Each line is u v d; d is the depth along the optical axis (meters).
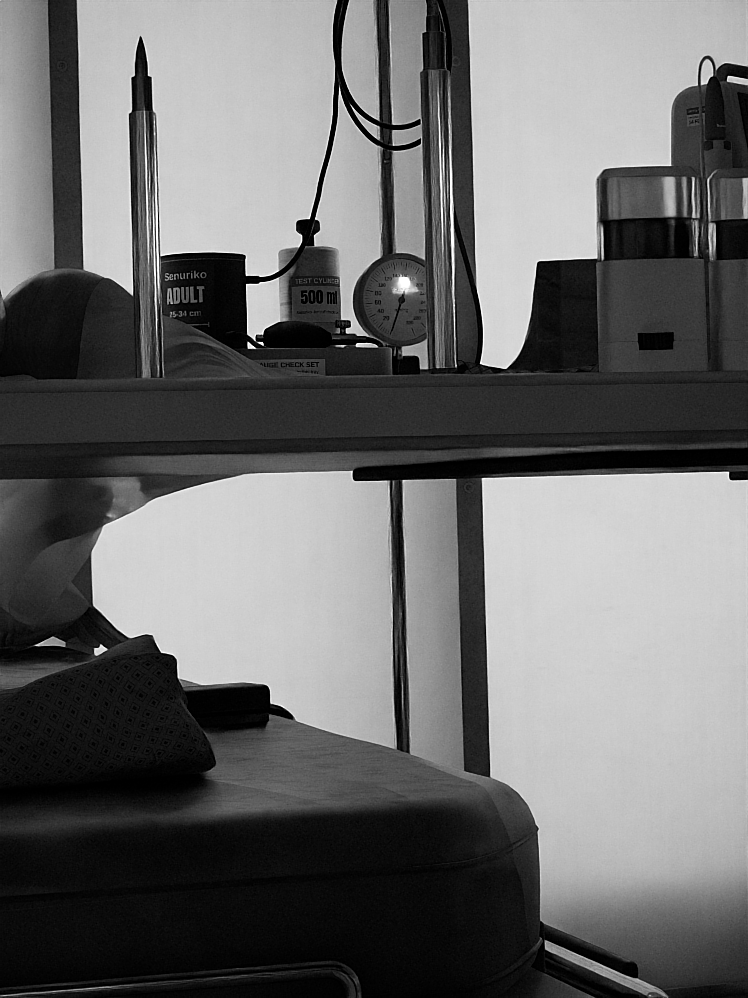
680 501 3.791
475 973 1.460
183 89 3.567
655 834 3.774
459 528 3.681
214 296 3.144
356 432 0.720
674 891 3.782
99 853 1.394
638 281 0.822
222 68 3.584
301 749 1.796
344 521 3.632
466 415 0.730
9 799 1.537
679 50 3.797
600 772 3.748
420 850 1.446
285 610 3.604
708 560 3.804
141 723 1.602
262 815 1.442
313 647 3.616
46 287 1.143
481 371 0.849
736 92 3.020
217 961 1.405
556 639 3.728
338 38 3.176
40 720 1.573
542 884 3.717
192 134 3.570
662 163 3.787
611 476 3.758
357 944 1.430
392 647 3.250
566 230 3.739
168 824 1.423
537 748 3.717
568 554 3.735
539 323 0.958
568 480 3.736
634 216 0.823
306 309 3.230
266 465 0.970
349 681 3.632
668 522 3.785
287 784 1.577
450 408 0.729
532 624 3.716
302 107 3.620
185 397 0.705
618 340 0.824
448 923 1.446
